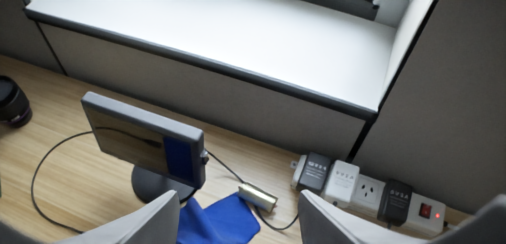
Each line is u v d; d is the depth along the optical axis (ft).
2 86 2.091
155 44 1.880
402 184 1.886
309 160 1.945
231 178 2.132
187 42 1.884
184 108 2.366
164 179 2.079
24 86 2.446
